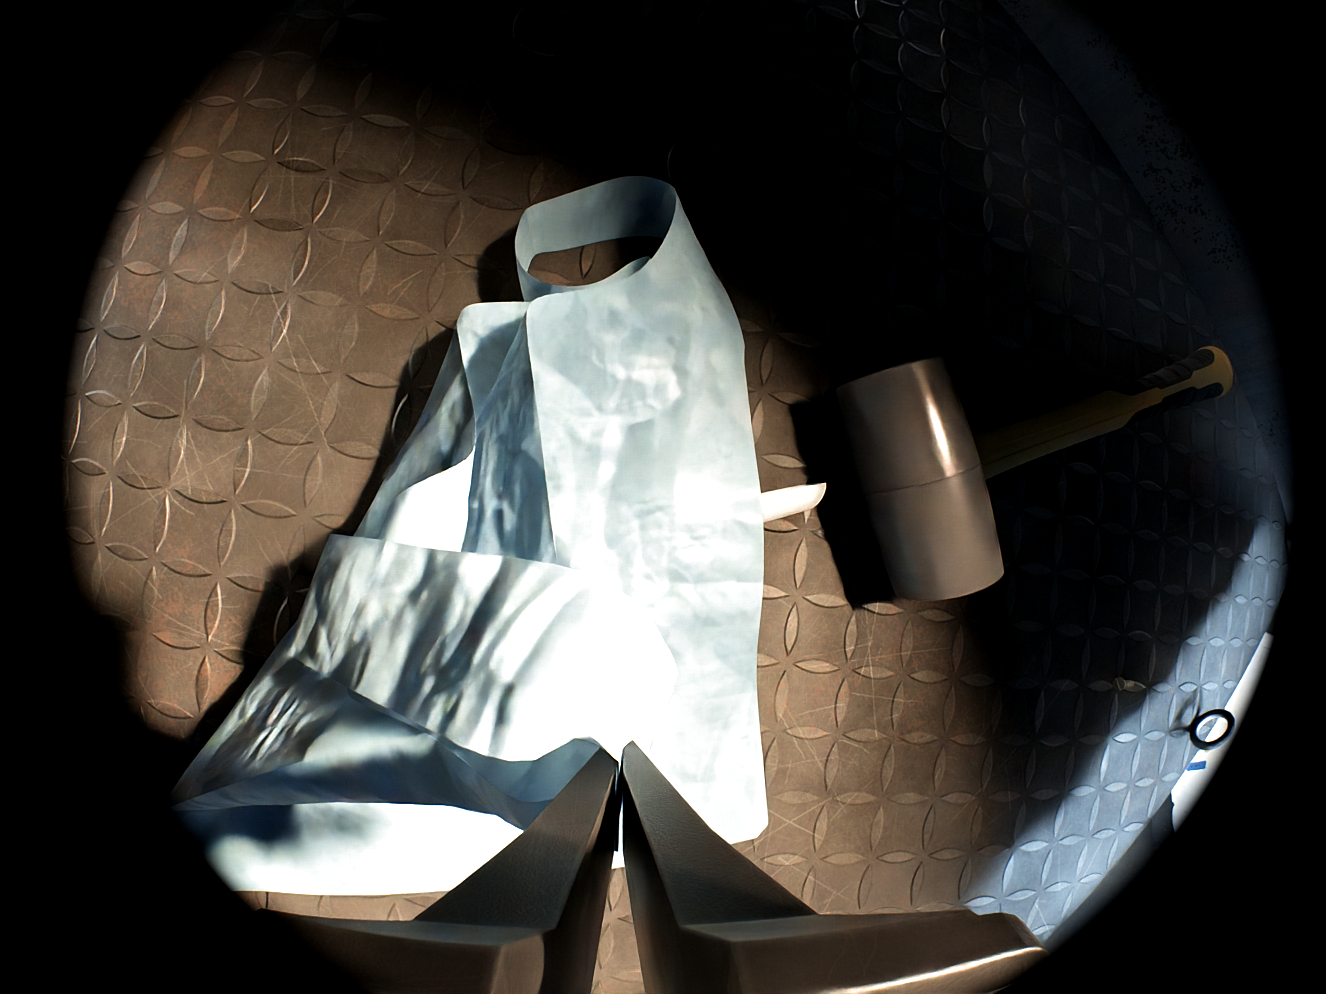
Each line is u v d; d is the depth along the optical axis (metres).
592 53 0.340
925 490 0.282
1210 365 0.388
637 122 0.341
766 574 0.326
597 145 0.334
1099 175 0.430
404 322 0.299
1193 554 0.407
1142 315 0.420
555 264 0.320
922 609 0.346
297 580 0.273
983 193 0.395
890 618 0.340
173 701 0.250
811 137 0.367
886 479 0.293
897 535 0.295
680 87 0.350
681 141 0.346
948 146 0.393
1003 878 0.339
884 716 0.333
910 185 0.380
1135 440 0.402
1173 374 0.378
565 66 0.335
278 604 0.270
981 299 0.382
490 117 0.321
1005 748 0.349
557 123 0.330
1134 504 0.395
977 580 0.280
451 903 0.056
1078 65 0.413
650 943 0.070
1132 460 0.399
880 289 0.364
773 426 0.338
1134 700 0.378
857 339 0.356
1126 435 0.400
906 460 0.285
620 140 0.337
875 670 0.334
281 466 0.277
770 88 0.365
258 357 0.280
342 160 0.300
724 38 0.363
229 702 0.258
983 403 0.372
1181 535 0.405
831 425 0.346
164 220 0.273
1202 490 0.417
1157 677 0.385
